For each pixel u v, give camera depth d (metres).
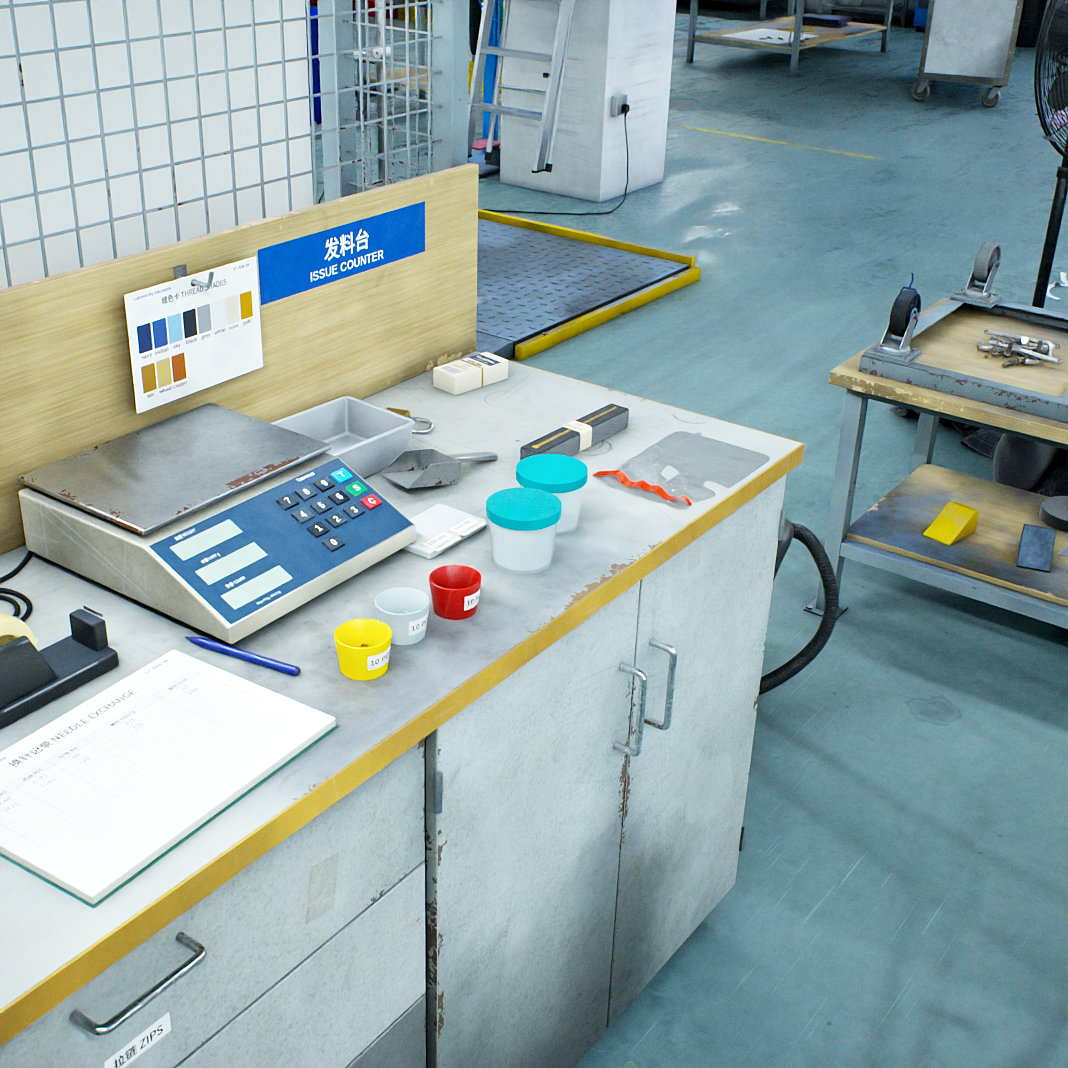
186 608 1.463
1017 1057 2.169
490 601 1.566
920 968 2.330
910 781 2.782
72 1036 1.131
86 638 1.412
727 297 5.526
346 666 1.414
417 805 1.465
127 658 1.440
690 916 2.235
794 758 2.838
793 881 2.511
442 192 2.093
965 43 9.216
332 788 1.280
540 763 1.651
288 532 1.562
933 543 3.241
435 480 1.804
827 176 7.440
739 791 2.253
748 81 10.005
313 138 1.918
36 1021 1.092
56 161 1.829
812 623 3.315
